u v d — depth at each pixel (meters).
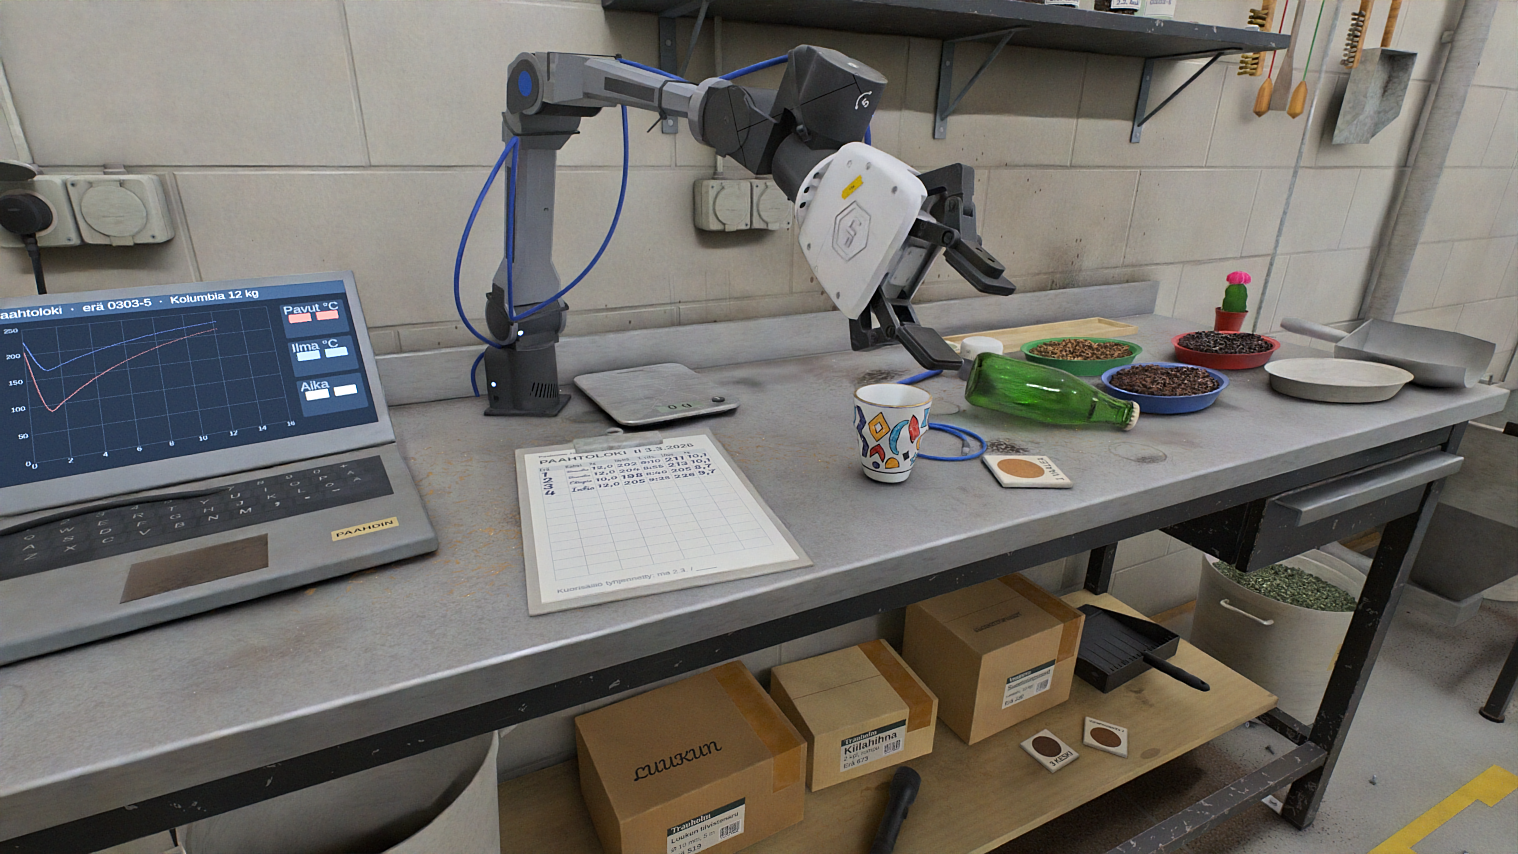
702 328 1.128
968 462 0.812
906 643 1.431
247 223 0.857
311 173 0.868
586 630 0.522
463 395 1.004
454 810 0.792
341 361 0.793
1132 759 1.284
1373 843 1.379
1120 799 1.467
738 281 1.157
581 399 1.005
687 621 0.551
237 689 0.462
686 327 1.117
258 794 0.479
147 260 0.828
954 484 0.758
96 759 0.409
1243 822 1.419
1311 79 1.598
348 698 0.457
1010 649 1.272
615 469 0.775
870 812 1.176
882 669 1.322
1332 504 0.944
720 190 1.037
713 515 0.679
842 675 1.306
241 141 0.830
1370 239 1.908
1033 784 1.231
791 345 1.209
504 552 0.622
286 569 0.554
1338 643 1.547
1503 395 1.078
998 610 1.361
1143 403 0.961
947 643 1.317
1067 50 1.289
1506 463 1.601
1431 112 1.786
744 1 0.892
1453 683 1.800
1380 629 1.236
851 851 1.110
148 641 0.506
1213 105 1.493
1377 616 1.230
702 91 0.612
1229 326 1.366
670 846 1.031
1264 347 1.183
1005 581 1.453
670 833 1.023
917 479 0.769
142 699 0.453
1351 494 0.961
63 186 0.738
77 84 0.757
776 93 0.612
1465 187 2.030
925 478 0.771
